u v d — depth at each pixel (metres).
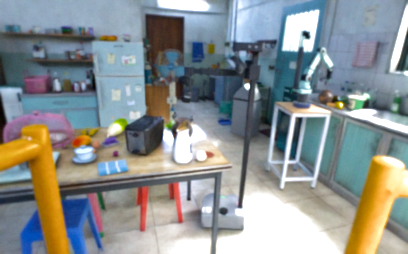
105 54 2.607
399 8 2.234
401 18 2.238
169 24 5.787
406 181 0.651
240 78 5.450
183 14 5.723
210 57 6.260
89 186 1.113
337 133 2.323
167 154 1.404
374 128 1.960
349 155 2.211
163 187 2.389
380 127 1.896
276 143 3.385
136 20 3.162
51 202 0.900
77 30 2.995
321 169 2.558
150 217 1.959
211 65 6.158
